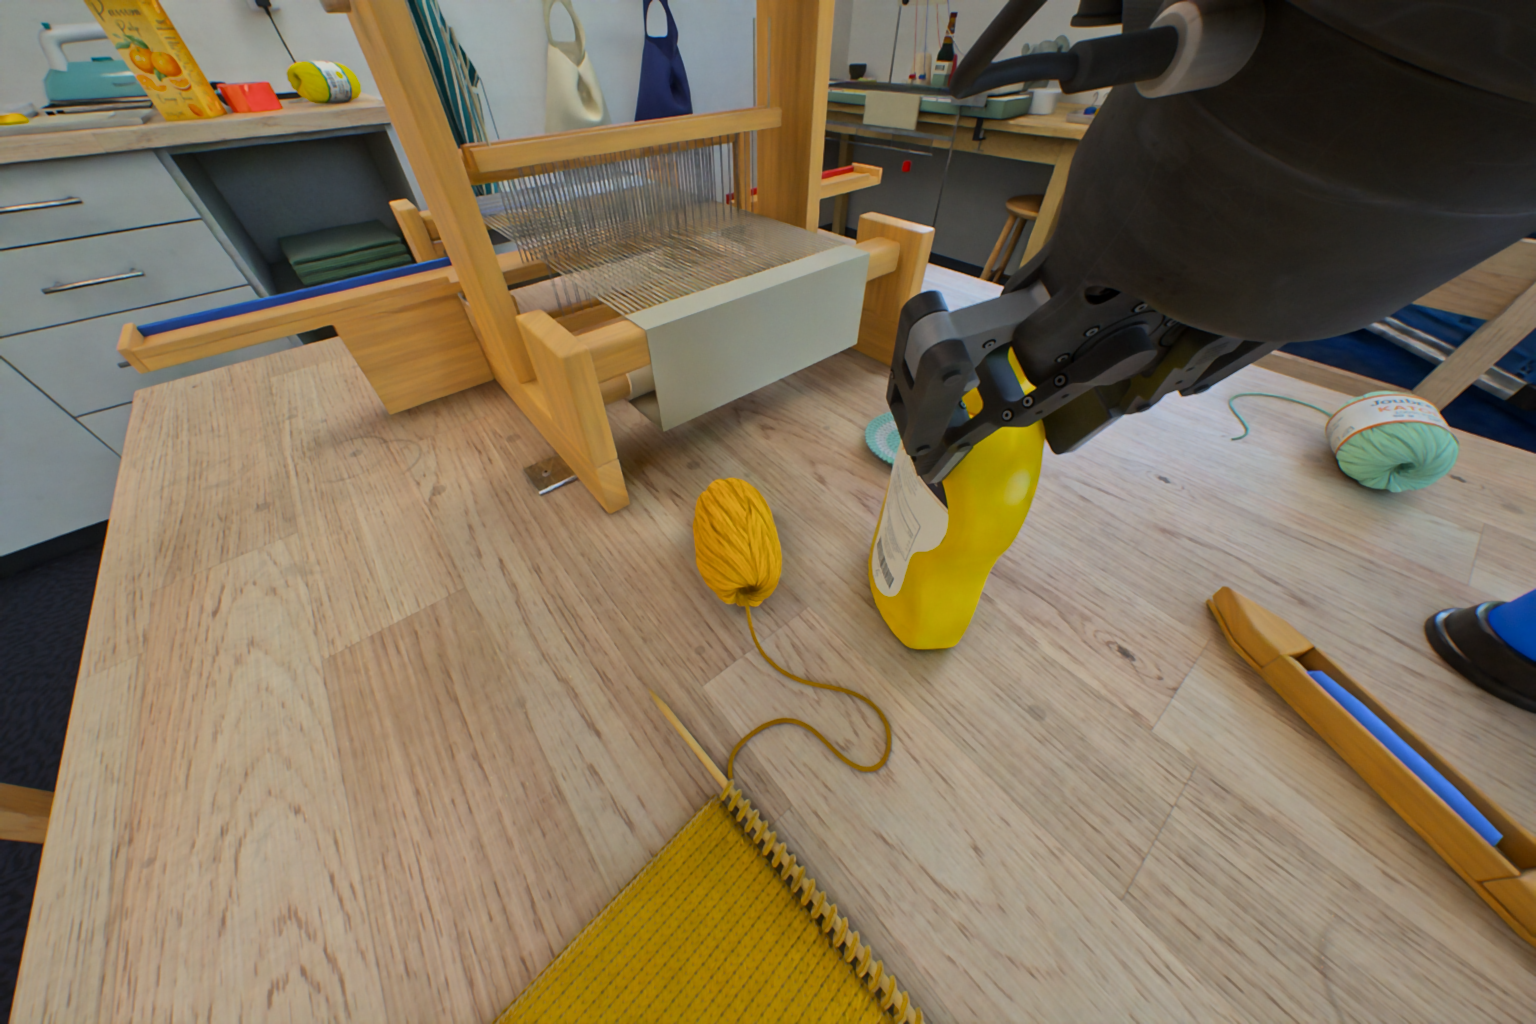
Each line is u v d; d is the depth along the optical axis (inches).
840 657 12.01
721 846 9.18
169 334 15.49
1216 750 10.32
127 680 11.99
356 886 9.00
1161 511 15.24
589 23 74.74
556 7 71.43
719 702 11.28
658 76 79.41
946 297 27.08
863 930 8.41
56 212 40.99
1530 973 7.87
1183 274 3.77
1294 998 7.73
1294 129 2.88
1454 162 2.64
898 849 9.22
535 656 12.20
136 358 14.27
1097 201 4.09
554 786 10.11
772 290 15.76
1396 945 8.13
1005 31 2.33
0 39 47.59
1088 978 7.94
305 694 11.63
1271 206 3.17
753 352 16.73
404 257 60.56
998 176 92.67
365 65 63.01
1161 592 13.14
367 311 17.03
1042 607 12.89
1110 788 9.86
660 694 11.44
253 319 16.17
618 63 79.78
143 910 8.82
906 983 7.94
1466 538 14.22
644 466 17.34
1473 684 11.19
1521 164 2.58
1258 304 3.65
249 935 8.54
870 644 12.24
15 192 39.32
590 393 12.79
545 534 15.12
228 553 14.85
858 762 10.31
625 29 77.93
